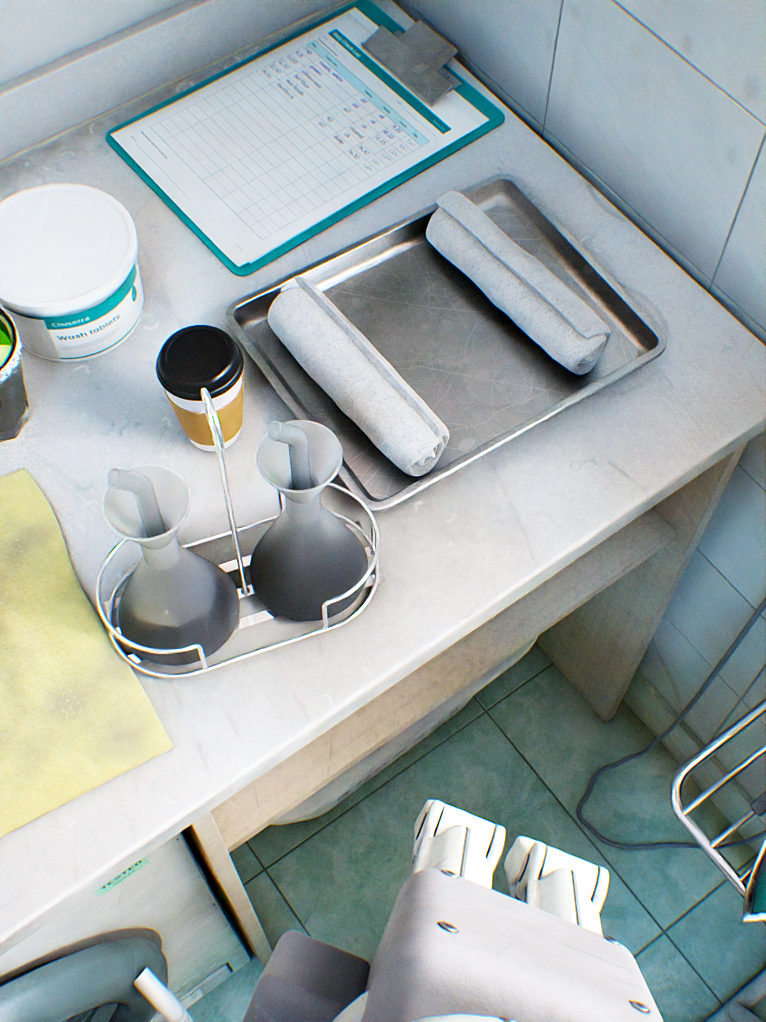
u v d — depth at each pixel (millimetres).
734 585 1412
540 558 959
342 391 982
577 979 227
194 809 861
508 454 1006
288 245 1107
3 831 842
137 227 1118
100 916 1091
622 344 1058
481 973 219
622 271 1104
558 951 241
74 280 980
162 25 1153
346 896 1706
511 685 1865
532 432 1017
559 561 966
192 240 1112
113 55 1143
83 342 1018
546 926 257
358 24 1253
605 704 1792
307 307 1013
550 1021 217
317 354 995
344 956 266
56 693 891
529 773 1798
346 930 1684
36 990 1053
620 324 1067
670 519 1336
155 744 874
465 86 1212
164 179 1142
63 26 1104
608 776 1798
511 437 985
